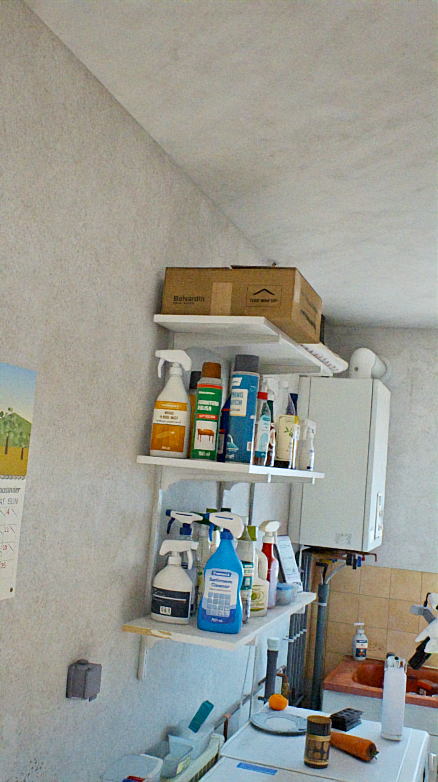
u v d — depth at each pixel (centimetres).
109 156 167.4
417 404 385.9
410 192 209.1
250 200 226.0
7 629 139.4
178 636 176.1
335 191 213.2
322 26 135.1
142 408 189.8
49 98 144.0
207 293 187.6
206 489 236.5
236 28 138.0
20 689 144.3
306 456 245.9
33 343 143.1
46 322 146.9
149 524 197.1
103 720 177.6
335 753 238.2
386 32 135.2
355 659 372.5
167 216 198.5
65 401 155.0
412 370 388.6
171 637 176.6
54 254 148.4
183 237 209.3
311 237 256.3
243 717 287.0
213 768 217.3
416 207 220.1
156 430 186.9
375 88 155.1
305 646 382.1
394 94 156.8
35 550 147.1
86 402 163.1
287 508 335.9
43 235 144.5
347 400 335.1
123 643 185.8
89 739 171.5
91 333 163.7
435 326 382.3
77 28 142.1
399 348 392.0
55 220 148.1
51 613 153.7
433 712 312.4
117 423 177.3
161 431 186.3
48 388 148.7
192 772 206.5
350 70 149.0
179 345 201.9
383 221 234.4
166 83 160.3
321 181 206.8
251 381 182.0
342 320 386.9
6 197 132.9
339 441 334.1
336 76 151.7
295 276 181.2
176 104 169.3
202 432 182.3
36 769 150.9
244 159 196.4
